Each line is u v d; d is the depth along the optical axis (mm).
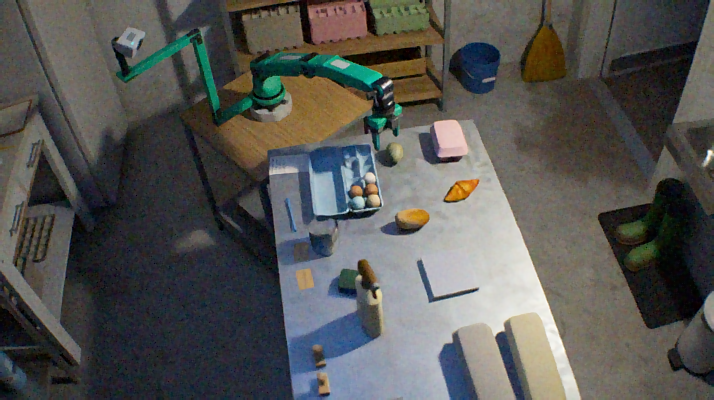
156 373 2608
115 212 3259
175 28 3320
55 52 2538
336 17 3099
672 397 2312
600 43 3514
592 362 2482
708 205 1978
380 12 3212
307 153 2156
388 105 1870
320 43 3233
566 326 2614
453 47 3723
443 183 2021
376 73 1870
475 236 1871
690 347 2305
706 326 2141
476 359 1529
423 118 3559
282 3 3170
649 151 3273
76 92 2792
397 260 1836
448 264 1791
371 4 3287
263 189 2287
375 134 1933
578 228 2962
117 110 3474
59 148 2877
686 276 2702
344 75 1904
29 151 2474
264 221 2815
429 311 1714
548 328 1642
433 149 2126
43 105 2659
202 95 3717
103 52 3340
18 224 2194
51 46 2490
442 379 1574
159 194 3321
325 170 2090
